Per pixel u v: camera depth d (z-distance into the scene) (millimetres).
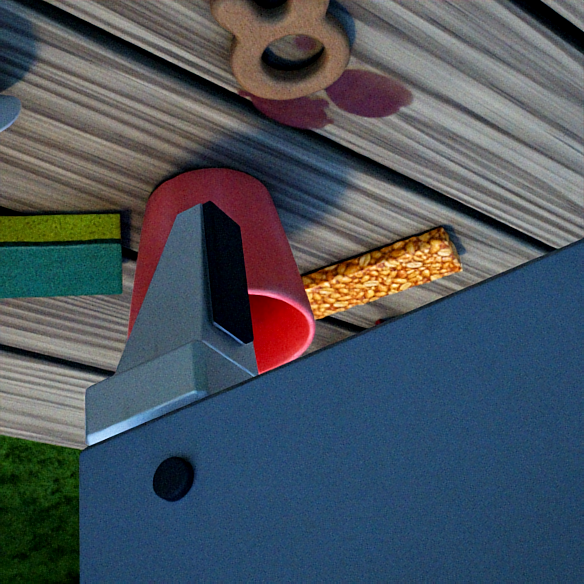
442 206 648
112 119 535
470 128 581
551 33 524
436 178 618
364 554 118
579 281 120
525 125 585
